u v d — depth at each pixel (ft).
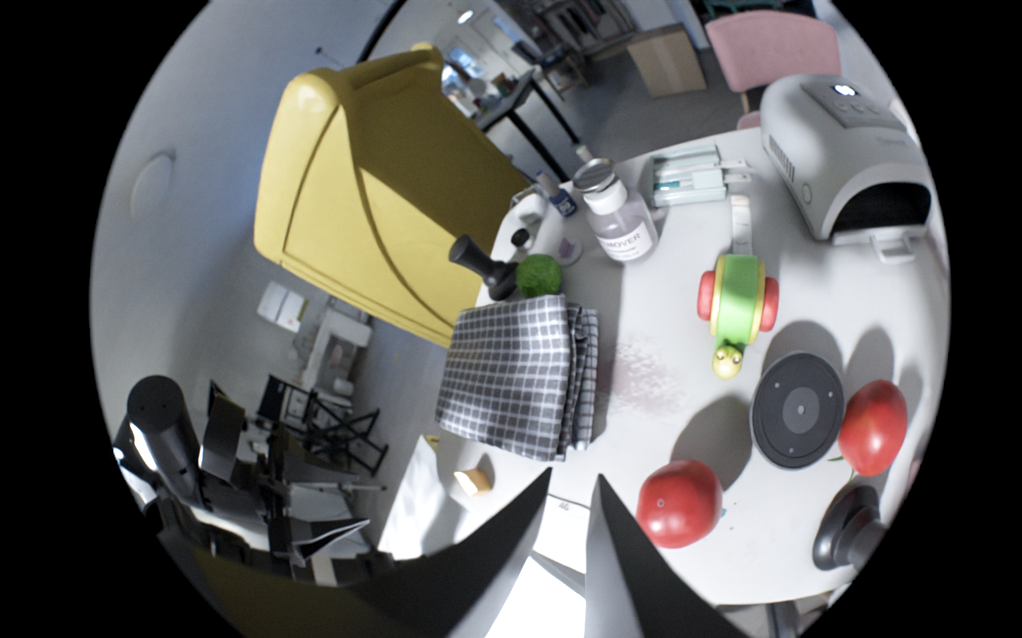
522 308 0.750
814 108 0.222
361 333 10.351
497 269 1.141
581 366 0.687
